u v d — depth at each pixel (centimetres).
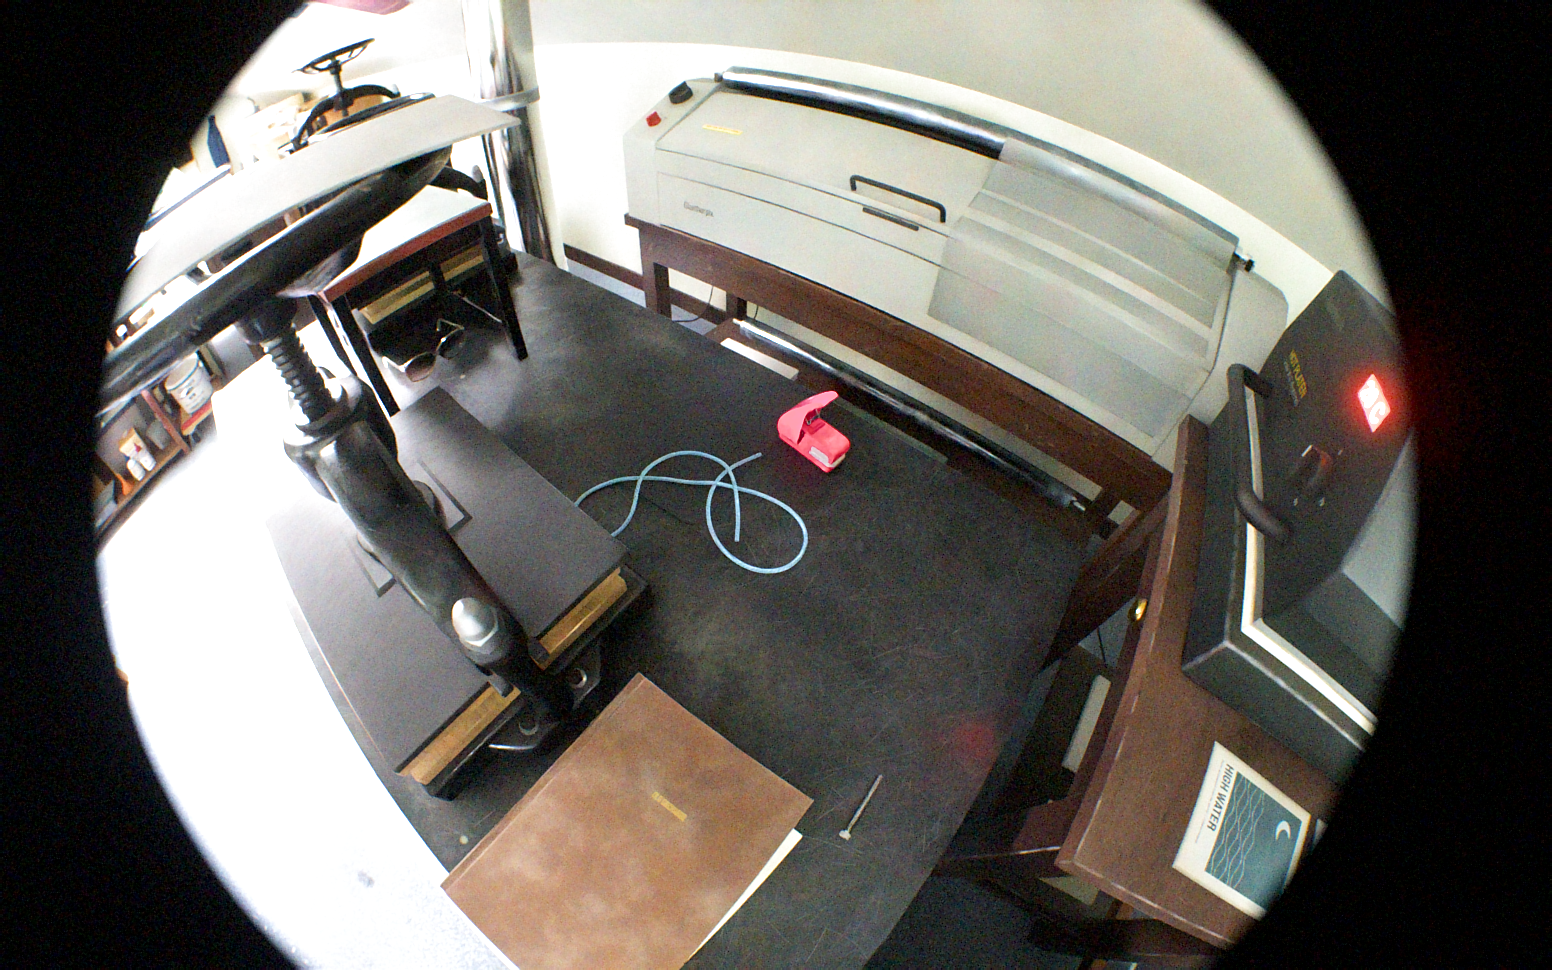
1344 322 28.6
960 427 131.2
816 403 67.5
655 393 82.7
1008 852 46.2
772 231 93.0
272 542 49.4
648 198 106.5
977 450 128.7
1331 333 31.1
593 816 38.4
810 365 148.3
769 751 50.6
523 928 31.4
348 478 32.6
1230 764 31.3
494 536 49.2
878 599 62.1
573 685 49.5
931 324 84.9
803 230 88.7
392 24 129.8
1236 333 55.5
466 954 69.3
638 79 139.3
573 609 48.8
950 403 150.8
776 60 111.4
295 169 24.2
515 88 109.3
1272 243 66.2
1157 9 36.4
